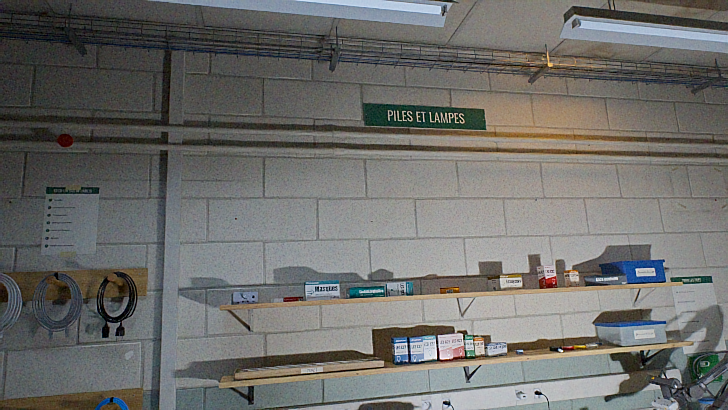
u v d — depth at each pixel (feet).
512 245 8.172
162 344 6.495
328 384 6.992
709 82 9.237
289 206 7.428
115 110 7.141
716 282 8.991
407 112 8.233
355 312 7.310
